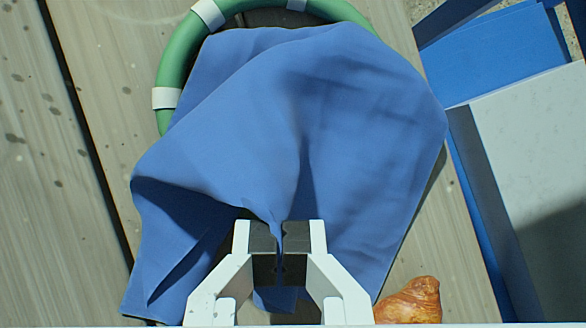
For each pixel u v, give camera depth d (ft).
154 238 0.713
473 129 2.604
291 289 0.553
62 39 0.745
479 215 2.908
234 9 0.743
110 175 0.754
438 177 0.835
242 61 0.745
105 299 0.751
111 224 0.758
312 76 0.695
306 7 0.764
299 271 0.481
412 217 0.813
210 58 0.723
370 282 0.808
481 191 2.776
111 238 0.754
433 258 0.833
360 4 0.817
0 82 0.731
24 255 0.735
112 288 0.753
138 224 0.760
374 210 0.776
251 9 0.772
